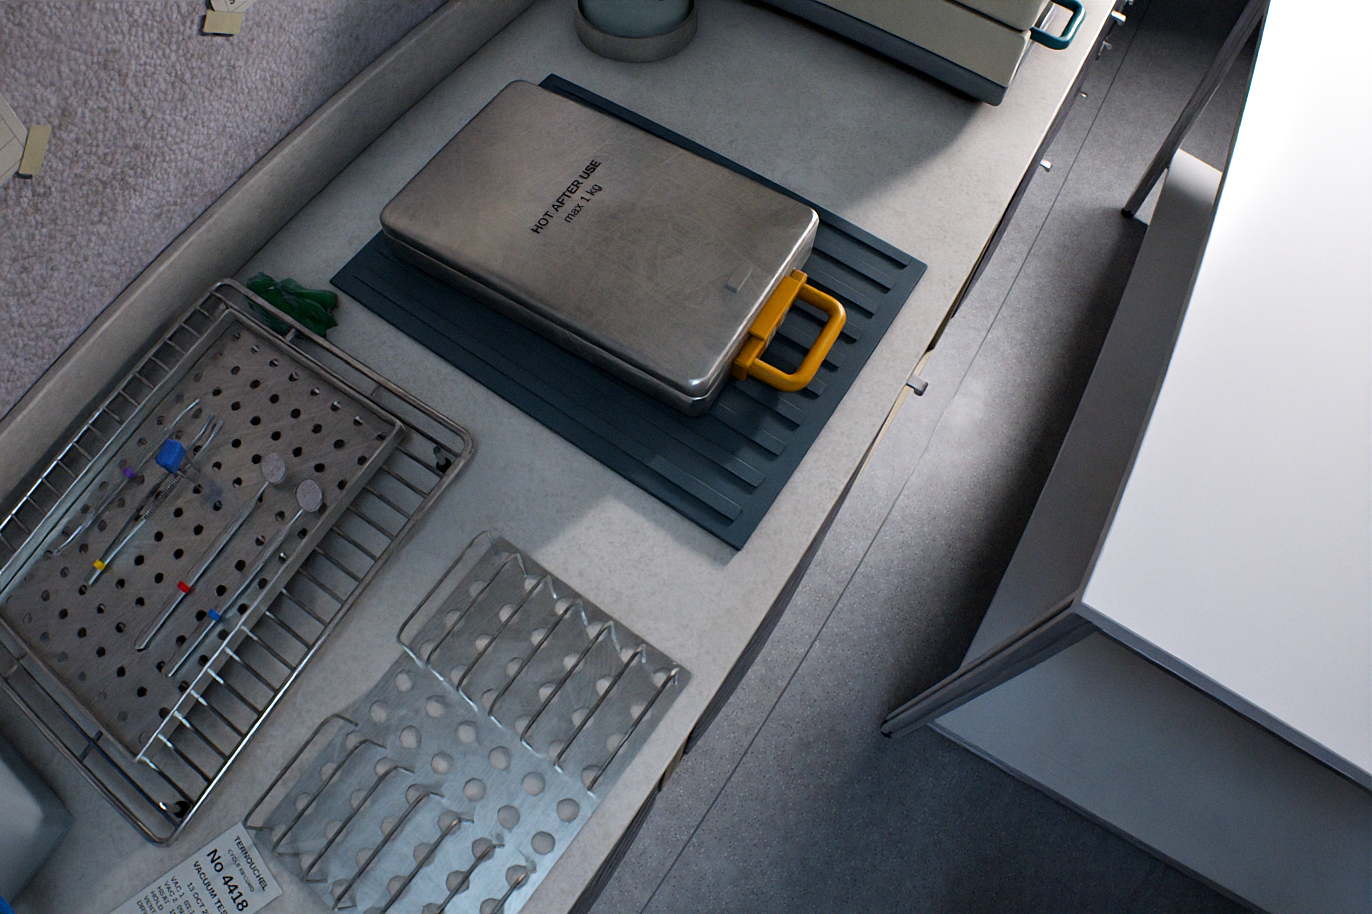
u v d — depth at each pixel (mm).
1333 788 1138
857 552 1558
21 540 604
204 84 599
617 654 579
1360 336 843
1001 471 1632
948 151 791
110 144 553
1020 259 1863
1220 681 675
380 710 559
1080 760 1174
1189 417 792
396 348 685
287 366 634
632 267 652
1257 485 759
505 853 519
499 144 709
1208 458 772
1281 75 1041
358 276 708
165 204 627
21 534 606
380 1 711
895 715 1354
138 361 663
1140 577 719
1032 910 1275
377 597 594
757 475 632
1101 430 1418
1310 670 677
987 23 727
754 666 1464
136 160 581
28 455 600
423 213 675
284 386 627
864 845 1330
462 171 695
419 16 765
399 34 756
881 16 788
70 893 491
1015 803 1356
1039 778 1164
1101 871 1300
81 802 520
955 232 746
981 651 1250
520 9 864
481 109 729
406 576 602
